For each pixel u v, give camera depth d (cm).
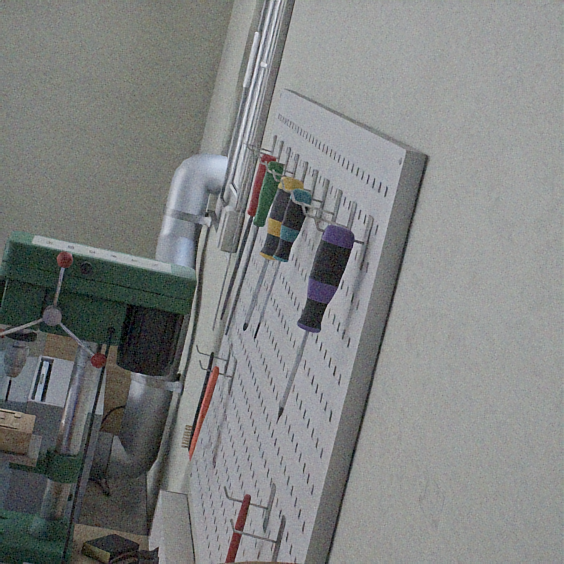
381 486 132.2
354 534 138.5
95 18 462.9
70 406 289.9
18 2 458.4
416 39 161.8
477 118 127.4
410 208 143.4
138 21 465.1
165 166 473.1
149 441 346.9
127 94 467.9
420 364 128.0
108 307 285.2
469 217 122.7
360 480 141.0
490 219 116.2
